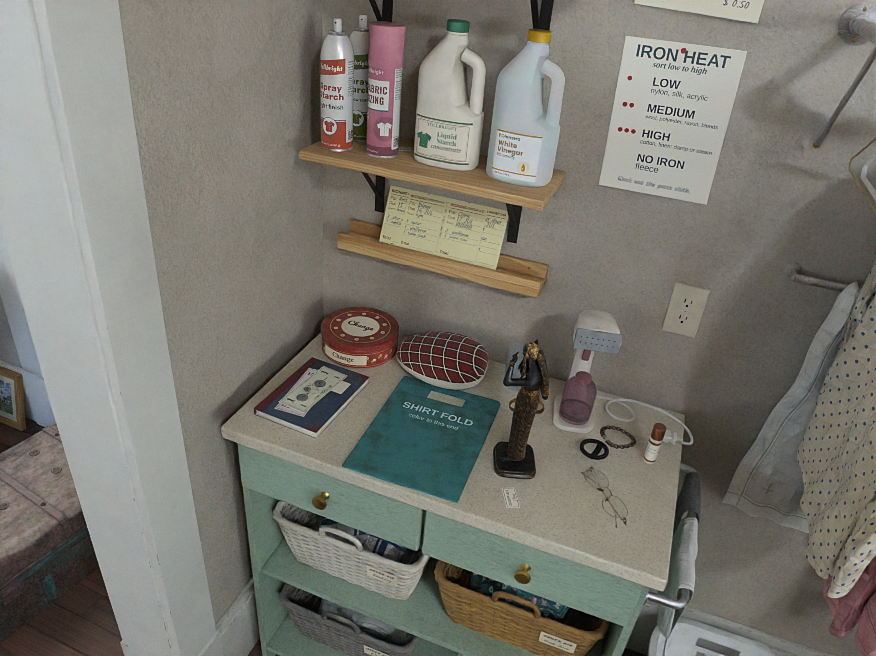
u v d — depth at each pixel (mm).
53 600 1863
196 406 1308
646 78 1202
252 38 1173
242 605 1698
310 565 1585
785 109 1145
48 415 2430
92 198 907
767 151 1187
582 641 1332
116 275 988
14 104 844
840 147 1141
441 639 1456
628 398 1536
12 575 1710
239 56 1153
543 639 1370
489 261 1447
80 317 1000
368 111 1275
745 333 1362
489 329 1584
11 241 976
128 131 937
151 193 1041
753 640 1731
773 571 1619
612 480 1277
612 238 1370
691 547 1259
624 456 1339
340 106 1274
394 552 1541
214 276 1255
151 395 1137
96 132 884
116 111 906
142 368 1098
